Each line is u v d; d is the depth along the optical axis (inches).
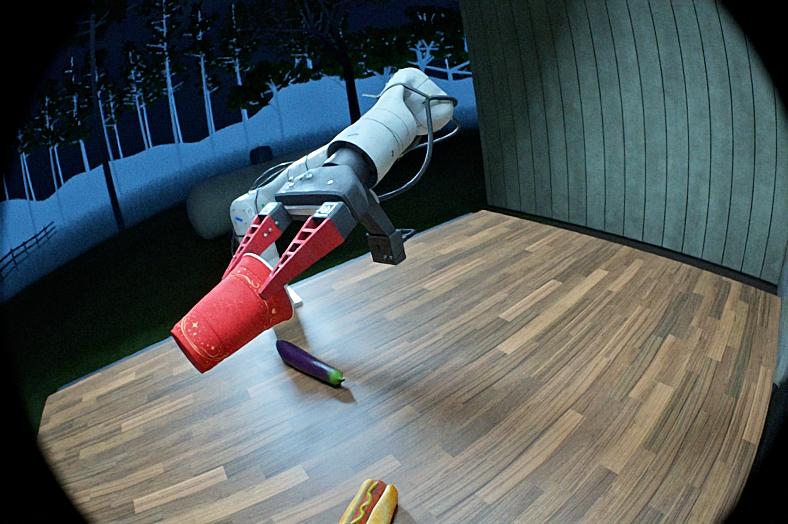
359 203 14.31
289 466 21.35
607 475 16.57
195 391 29.25
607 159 109.66
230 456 22.15
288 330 37.40
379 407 25.91
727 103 64.75
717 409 17.19
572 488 16.59
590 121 109.07
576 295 34.72
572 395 23.32
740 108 61.52
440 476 19.58
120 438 22.89
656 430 18.11
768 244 66.73
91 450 20.81
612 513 14.11
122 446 22.02
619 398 21.73
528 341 29.94
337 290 44.10
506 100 134.85
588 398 22.64
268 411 26.54
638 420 19.43
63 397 27.48
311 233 13.04
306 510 18.00
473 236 52.84
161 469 20.34
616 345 26.77
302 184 15.54
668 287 32.11
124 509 15.93
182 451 22.33
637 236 110.13
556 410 22.48
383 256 19.39
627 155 102.52
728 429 15.27
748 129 61.87
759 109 55.80
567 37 100.34
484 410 24.00
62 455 19.20
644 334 26.95
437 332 33.48
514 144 141.19
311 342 34.87
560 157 125.75
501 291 38.07
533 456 19.52
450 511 17.14
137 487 18.22
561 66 108.20
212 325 11.35
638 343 26.19
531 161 137.70
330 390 28.27
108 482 17.94
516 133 138.03
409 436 22.97
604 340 27.73
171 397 28.48
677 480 14.10
